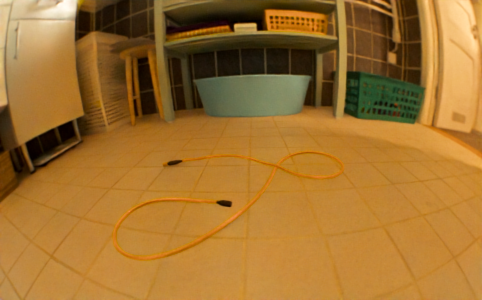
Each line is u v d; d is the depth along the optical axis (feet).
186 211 0.851
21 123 1.001
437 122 2.362
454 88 1.929
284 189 0.989
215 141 1.771
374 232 0.627
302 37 2.111
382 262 0.485
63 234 0.608
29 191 0.935
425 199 0.729
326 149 1.476
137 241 0.659
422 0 1.288
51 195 0.920
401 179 0.959
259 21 2.808
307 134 1.863
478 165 0.920
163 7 1.825
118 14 2.585
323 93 3.408
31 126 1.180
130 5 2.512
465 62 1.508
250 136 1.866
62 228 0.645
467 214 0.487
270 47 3.057
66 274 0.413
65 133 2.566
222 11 2.258
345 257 0.550
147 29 2.857
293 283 0.493
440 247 0.423
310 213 0.797
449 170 0.957
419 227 0.571
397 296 0.341
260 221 0.777
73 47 1.614
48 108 1.442
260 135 1.878
